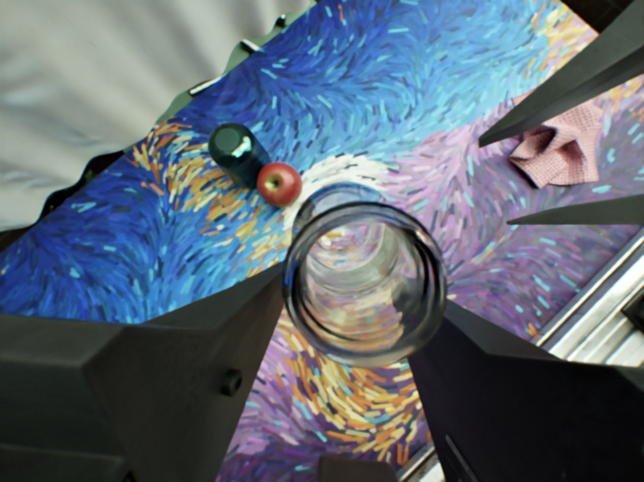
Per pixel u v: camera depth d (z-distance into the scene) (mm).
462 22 432
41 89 281
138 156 409
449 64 423
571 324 339
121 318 379
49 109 303
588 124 352
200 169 405
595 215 70
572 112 360
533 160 387
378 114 413
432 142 406
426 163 402
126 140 399
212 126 414
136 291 383
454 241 387
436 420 66
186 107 418
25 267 389
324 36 431
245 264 386
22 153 327
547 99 74
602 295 340
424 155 404
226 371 57
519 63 421
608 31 64
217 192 400
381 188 398
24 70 259
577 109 357
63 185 396
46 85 280
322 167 403
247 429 358
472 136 407
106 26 291
